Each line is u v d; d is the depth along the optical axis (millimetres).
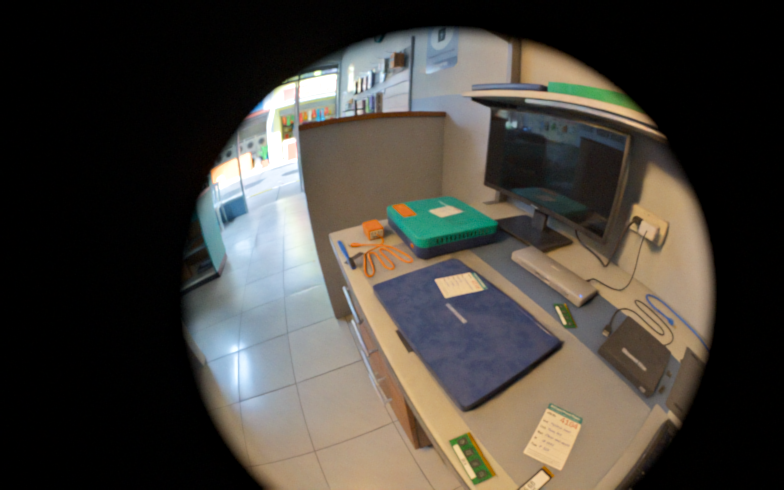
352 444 929
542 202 678
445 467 886
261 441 826
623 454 248
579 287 517
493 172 805
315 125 829
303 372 1189
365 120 951
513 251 669
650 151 429
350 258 581
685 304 474
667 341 419
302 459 820
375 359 846
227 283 1745
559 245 699
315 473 783
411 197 1336
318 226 1142
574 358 397
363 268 578
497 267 603
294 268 1943
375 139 1038
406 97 1337
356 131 964
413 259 615
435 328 420
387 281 514
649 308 503
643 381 328
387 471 852
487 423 311
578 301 493
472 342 400
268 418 936
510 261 628
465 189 1217
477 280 528
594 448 267
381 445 944
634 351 381
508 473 254
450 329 420
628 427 283
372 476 825
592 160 487
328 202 1102
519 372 358
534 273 580
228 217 3028
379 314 464
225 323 1376
